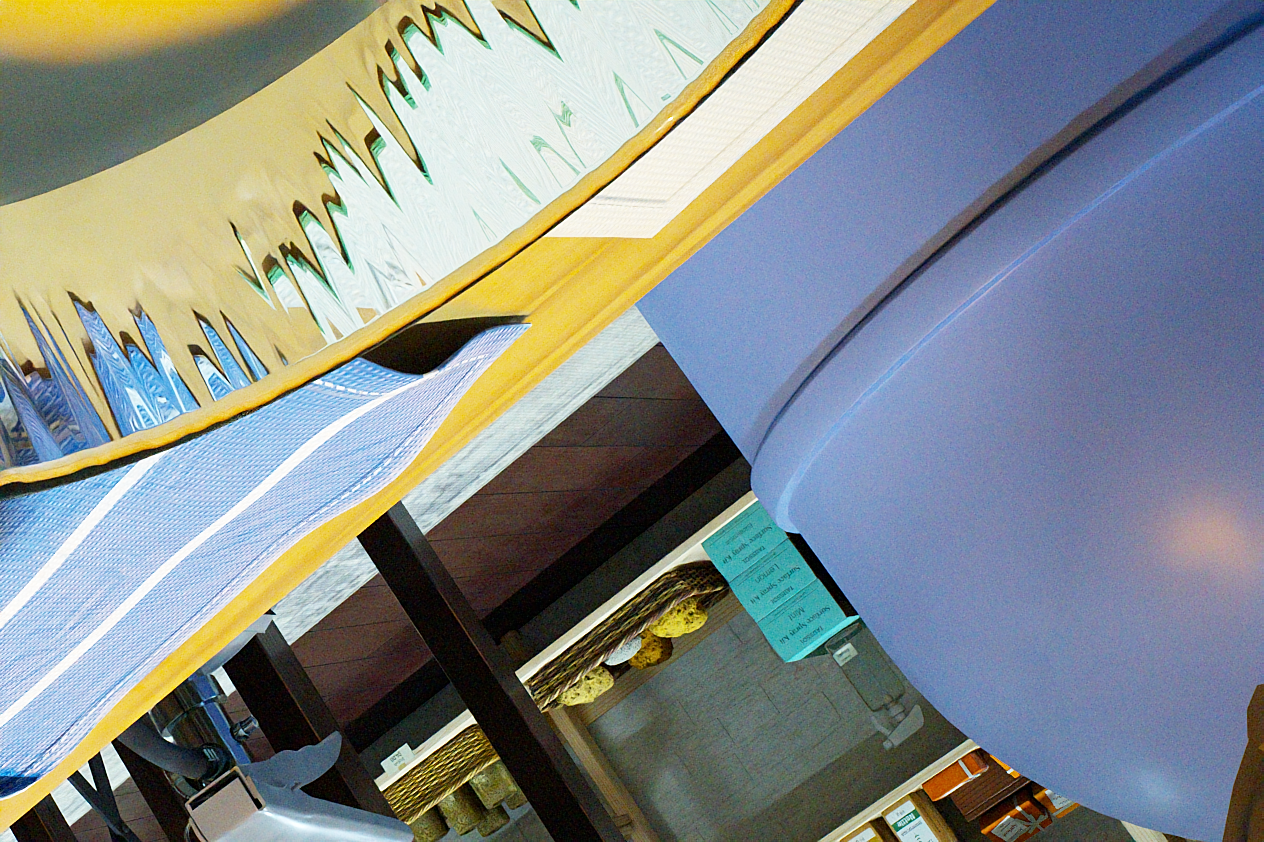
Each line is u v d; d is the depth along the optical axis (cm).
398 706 499.3
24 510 46.0
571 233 48.6
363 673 458.9
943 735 452.4
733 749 474.5
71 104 16.3
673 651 479.7
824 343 121.4
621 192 48.1
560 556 463.4
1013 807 425.0
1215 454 109.0
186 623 57.8
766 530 439.7
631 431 414.0
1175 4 112.0
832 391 121.0
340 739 157.2
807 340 122.2
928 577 121.1
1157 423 110.2
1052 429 113.1
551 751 301.0
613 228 49.7
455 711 505.5
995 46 114.1
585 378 371.7
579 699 464.4
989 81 114.1
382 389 48.8
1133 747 117.7
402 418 51.9
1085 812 439.1
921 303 115.8
